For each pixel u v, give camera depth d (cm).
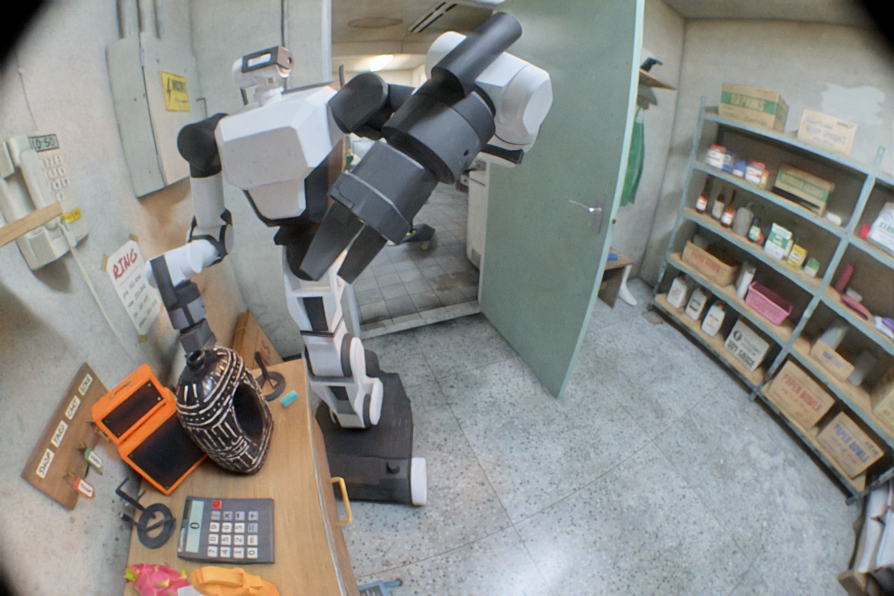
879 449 60.1
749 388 160.4
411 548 101.5
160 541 31.4
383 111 50.8
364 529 106.4
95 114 31.0
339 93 46.7
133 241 52.8
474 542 104.3
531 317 171.1
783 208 129.1
